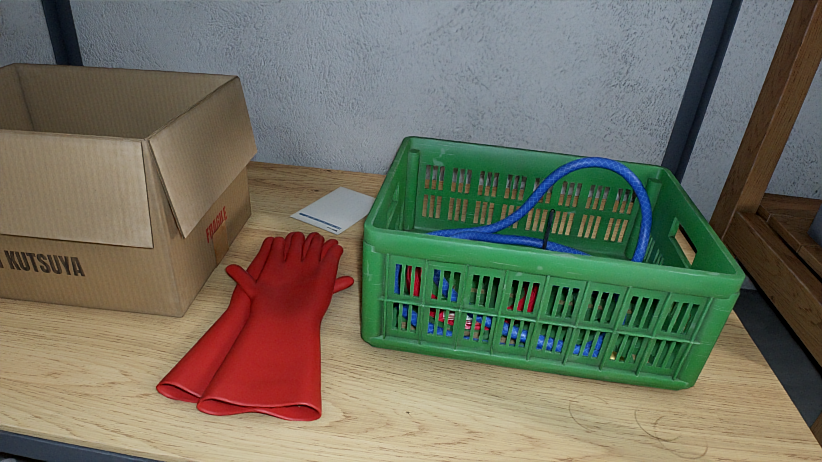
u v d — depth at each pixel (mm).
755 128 922
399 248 538
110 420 506
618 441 527
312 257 751
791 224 891
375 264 554
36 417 500
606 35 910
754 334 1005
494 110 1003
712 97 942
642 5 878
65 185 541
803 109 932
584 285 536
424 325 595
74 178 538
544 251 521
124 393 537
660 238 723
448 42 948
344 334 643
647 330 554
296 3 941
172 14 974
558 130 1009
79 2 979
